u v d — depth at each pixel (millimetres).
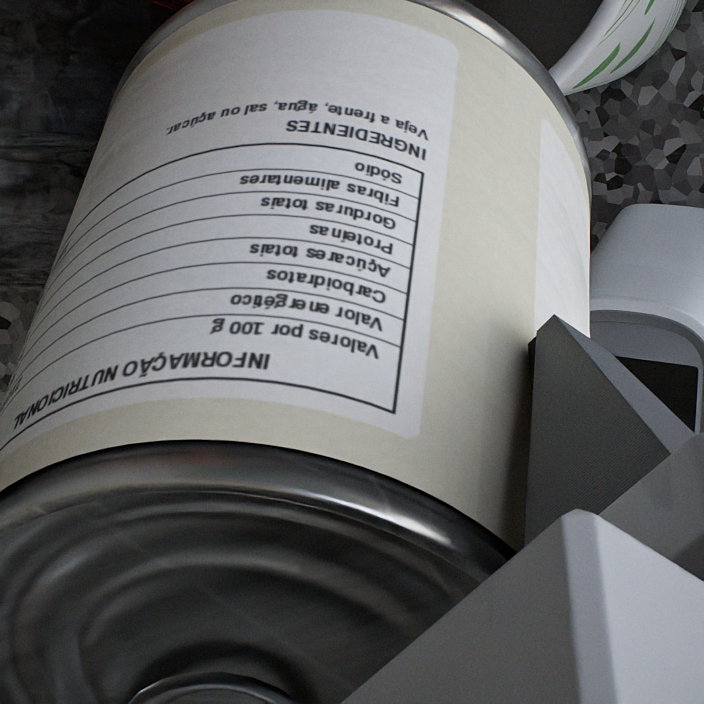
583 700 87
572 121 204
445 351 153
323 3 189
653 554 99
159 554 148
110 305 158
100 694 166
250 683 157
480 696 95
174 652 159
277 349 146
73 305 164
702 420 296
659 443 125
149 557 149
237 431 139
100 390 148
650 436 127
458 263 163
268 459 137
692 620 97
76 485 138
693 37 331
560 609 92
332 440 139
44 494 140
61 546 150
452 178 171
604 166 342
